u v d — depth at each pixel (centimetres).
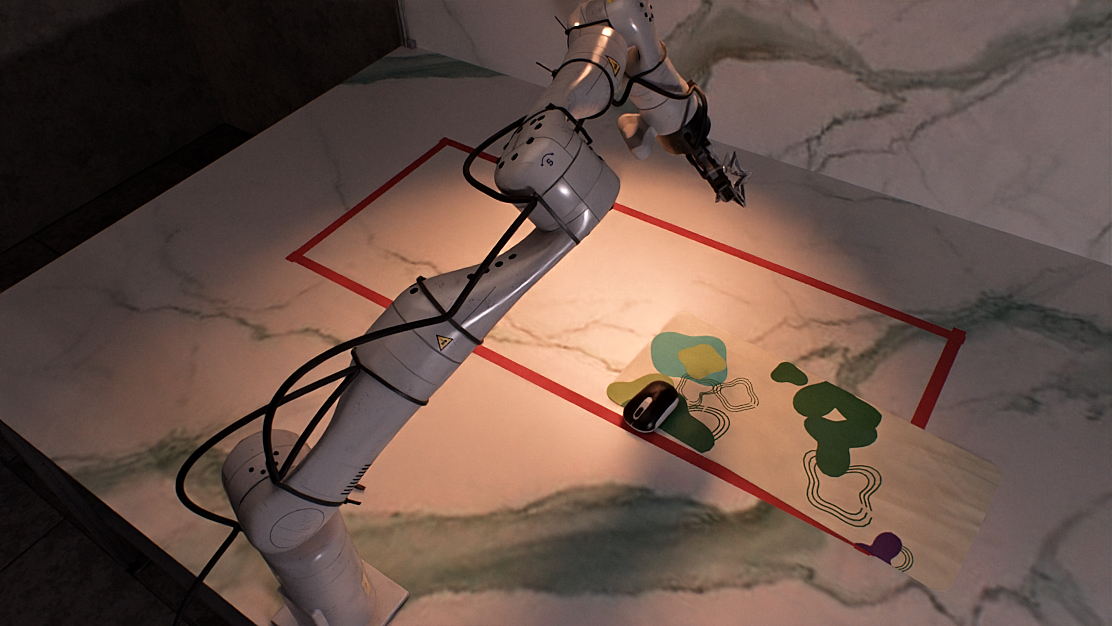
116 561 197.2
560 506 110.6
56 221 296.7
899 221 151.8
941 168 148.0
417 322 69.7
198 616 186.3
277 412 124.0
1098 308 134.0
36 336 137.6
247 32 288.9
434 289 74.6
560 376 127.3
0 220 279.2
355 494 113.1
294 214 159.6
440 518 109.9
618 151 171.5
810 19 144.6
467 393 125.5
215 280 146.3
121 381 129.6
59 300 143.9
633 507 110.1
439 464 116.2
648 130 106.3
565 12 174.7
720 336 132.0
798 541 105.7
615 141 174.3
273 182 167.6
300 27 268.8
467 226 155.1
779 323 133.9
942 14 131.5
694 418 120.3
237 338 135.7
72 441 121.4
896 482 111.3
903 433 117.1
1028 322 132.2
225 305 141.5
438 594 102.1
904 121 146.4
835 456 114.7
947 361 126.8
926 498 109.4
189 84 320.0
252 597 102.7
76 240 287.5
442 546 106.9
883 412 119.9
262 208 161.4
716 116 169.2
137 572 195.3
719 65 161.1
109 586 192.3
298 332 136.2
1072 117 130.0
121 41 290.3
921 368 126.0
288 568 83.6
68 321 140.0
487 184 164.6
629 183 163.2
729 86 162.8
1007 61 130.3
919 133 146.2
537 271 74.9
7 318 141.0
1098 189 134.6
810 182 161.4
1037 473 111.8
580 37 88.4
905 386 123.5
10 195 278.7
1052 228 143.1
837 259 144.8
